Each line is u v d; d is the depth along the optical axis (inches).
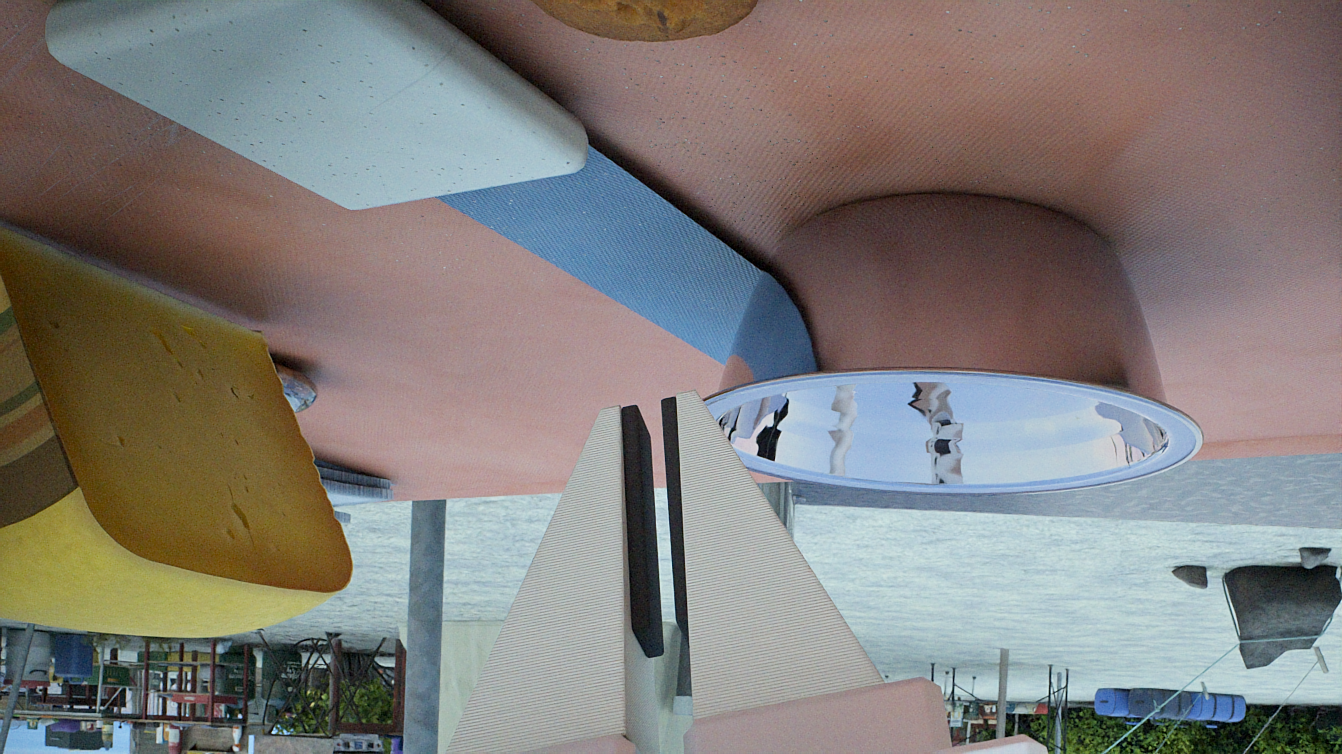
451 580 230.72
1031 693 621.08
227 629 14.66
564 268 13.31
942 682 543.59
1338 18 8.46
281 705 443.56
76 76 9.89
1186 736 662.89
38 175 11.67
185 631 14.39
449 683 321.72
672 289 13.78
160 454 13.26
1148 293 13.62
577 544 5.53
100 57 8.57
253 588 13.65
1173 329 14.69
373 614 309.94
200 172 11.53
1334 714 621.34
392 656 502.31
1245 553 165.62
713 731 4.80
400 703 396.75
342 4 7.88
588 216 11.95
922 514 146.09
